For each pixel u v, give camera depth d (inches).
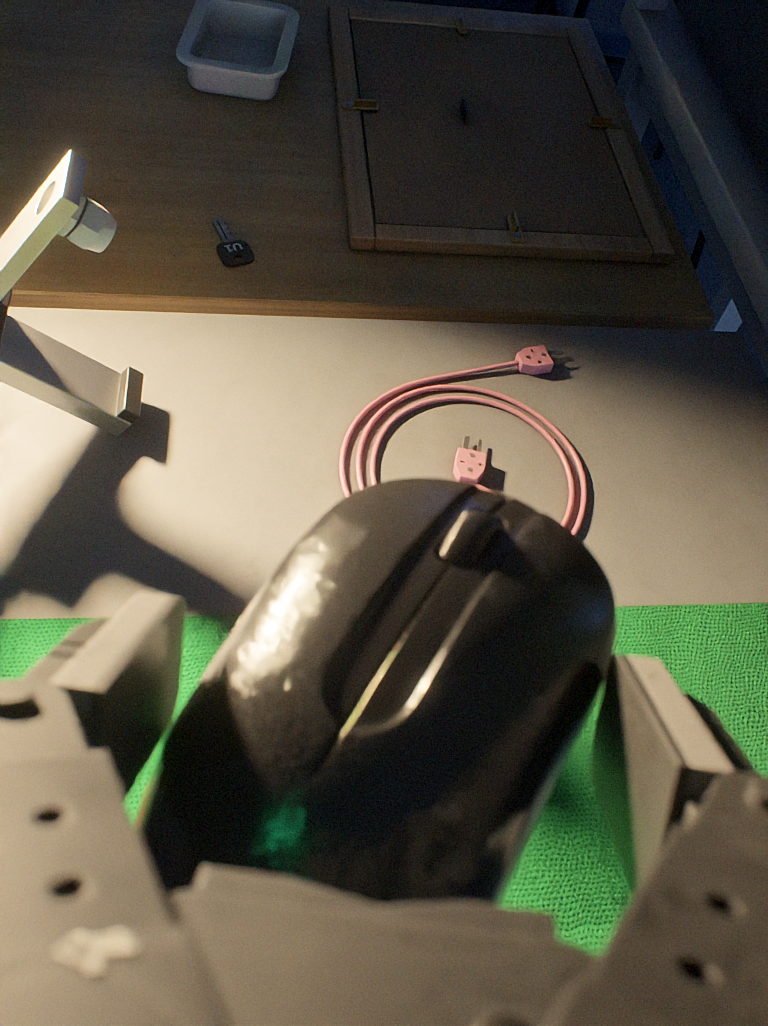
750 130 27.78
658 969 2.39
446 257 25.24
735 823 3.53
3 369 16.66
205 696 5.08
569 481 19.35
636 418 20.87
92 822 2.71
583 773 15.54
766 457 20.68
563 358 21.73
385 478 18.87
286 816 4.48
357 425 19.63
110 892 2.42
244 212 25.24
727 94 29.12
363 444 19.21
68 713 3.73
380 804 4.48
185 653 15.92
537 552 5.79
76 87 27.72
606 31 67.27
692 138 29.01
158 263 23.55
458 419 20.12
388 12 32.13
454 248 25.13
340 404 19.92
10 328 17.02
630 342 22.39
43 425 18.52
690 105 29.64
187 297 22.98
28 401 18.83
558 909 14.20
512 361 21.15
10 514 17.18
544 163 27.90
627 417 20.85
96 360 19.74
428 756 4.63
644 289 25.56
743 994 2.34
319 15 32.29
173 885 4.51
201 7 29.20
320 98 29.14
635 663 5.19
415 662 4.97
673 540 18.91
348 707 4.78
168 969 2.05
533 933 2.87
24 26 29.34
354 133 27.41
